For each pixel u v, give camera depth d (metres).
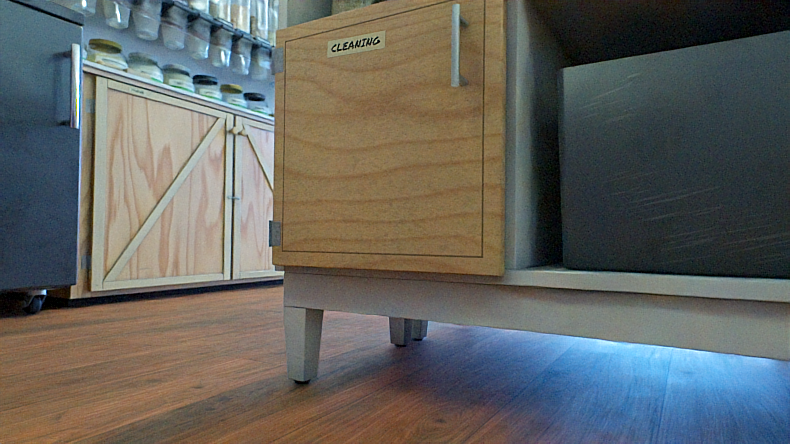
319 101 0.745
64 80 1.479
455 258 0.627
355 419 0.651
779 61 0.515
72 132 1.495
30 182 1.402
